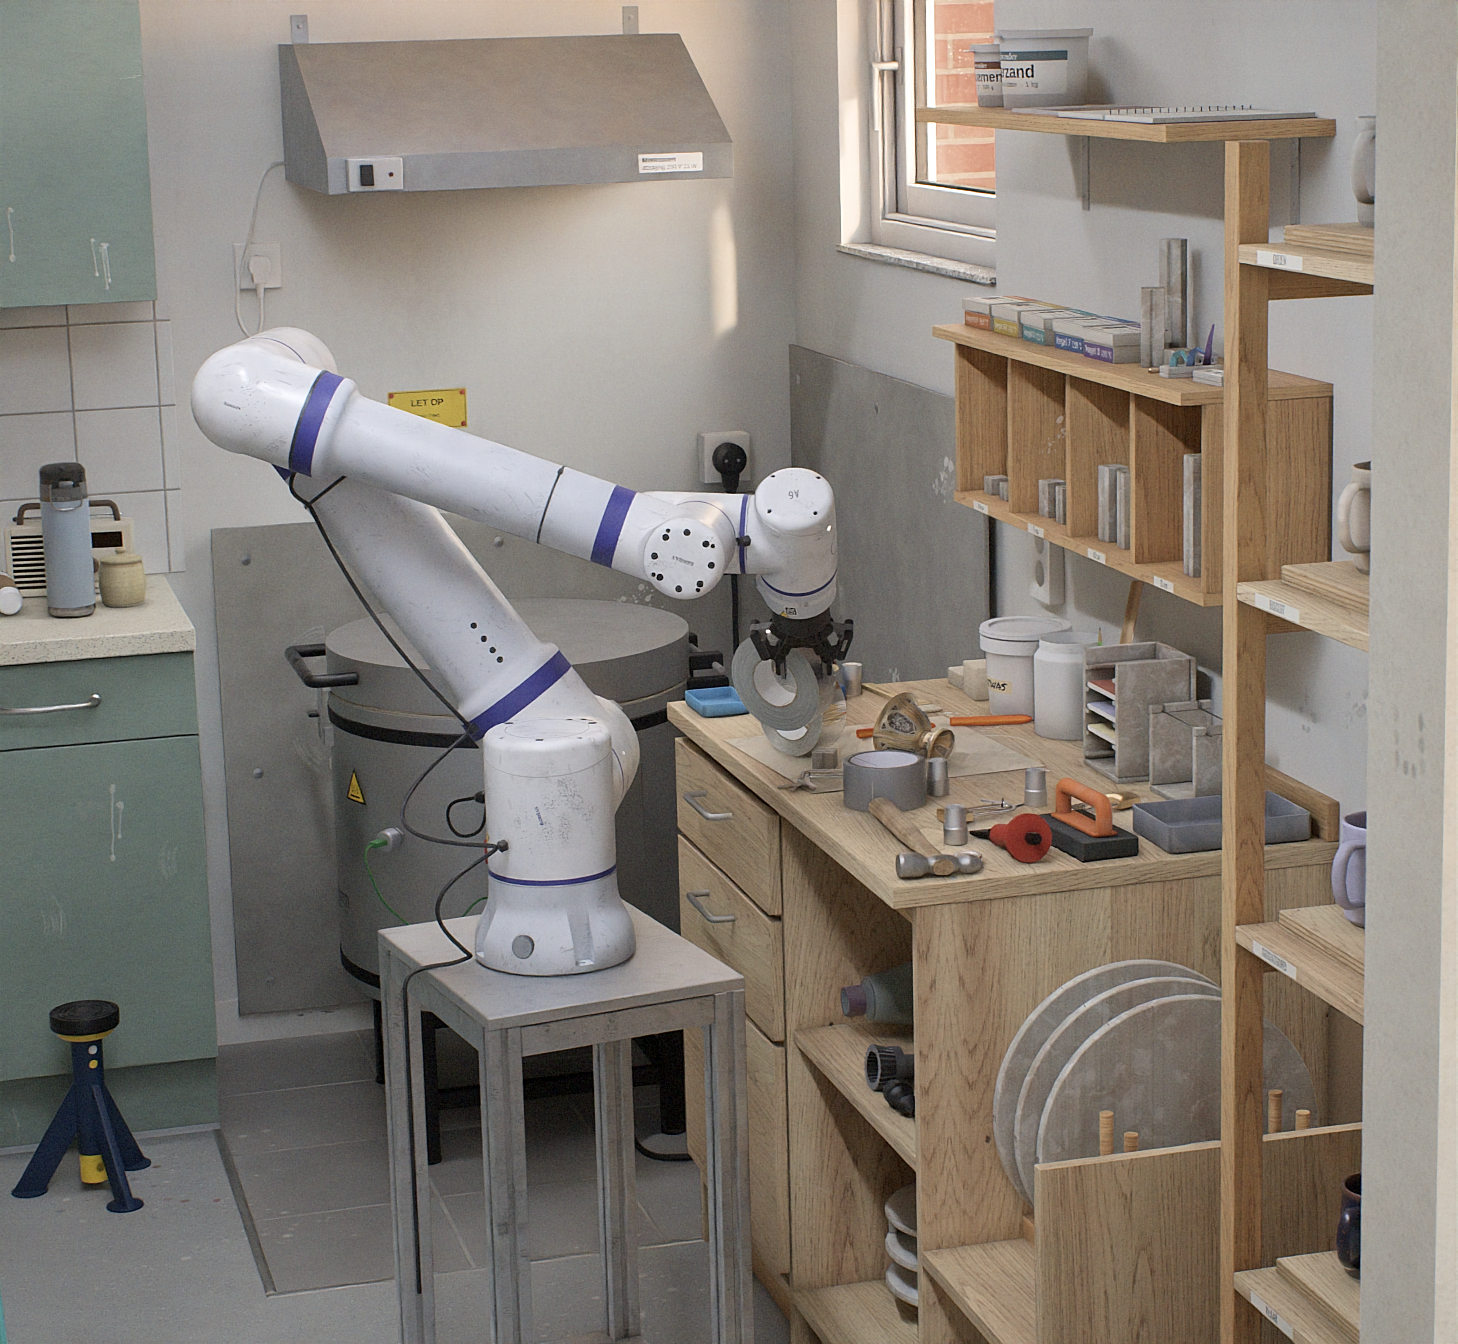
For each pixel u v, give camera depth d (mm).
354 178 5101
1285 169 3848
